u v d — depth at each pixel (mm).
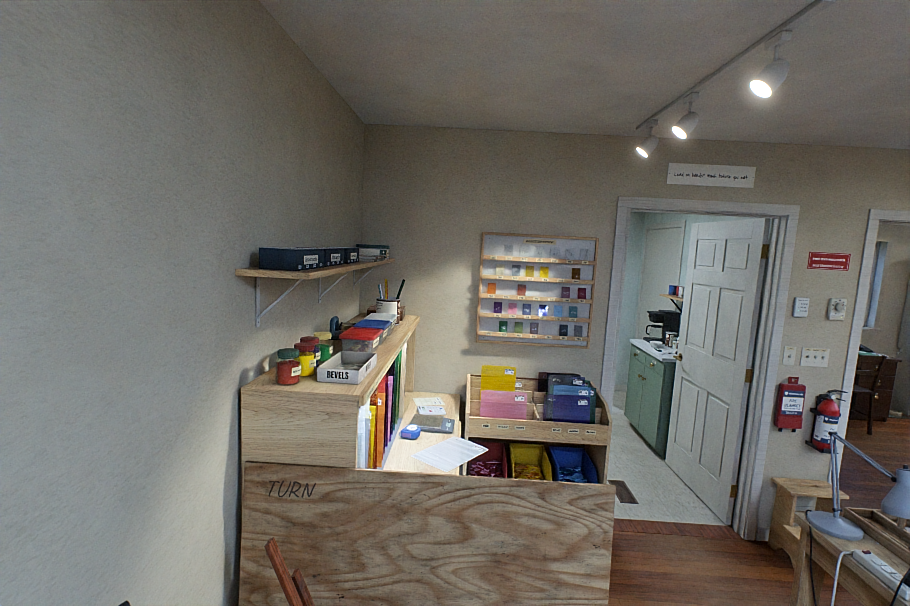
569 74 1827
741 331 3058
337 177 2278
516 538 1360
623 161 2745
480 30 1495
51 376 752
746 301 3023
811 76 1721
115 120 855
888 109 2035
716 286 3373
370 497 1368
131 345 929
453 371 2925
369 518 1370
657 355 4099
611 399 2914
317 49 1715
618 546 2847
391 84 2054
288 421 1368
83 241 800
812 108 2075
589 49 1592
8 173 664
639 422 4476
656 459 4089
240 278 1361
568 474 2741
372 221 2832
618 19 1377
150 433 1002
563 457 2876
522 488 1355
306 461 1381
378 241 2845
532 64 1748
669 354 4147
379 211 2824
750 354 2984
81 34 772
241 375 1401
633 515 3193
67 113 754
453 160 2775
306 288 1926
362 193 2814
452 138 2761
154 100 956
